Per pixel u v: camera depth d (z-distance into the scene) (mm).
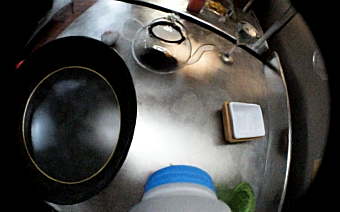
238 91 410
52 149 217
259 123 339
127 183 248
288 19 452
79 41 247
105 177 210
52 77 267
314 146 252
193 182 57
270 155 344
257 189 312
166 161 285
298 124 354
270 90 440
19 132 184
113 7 415
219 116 358
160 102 329
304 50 360
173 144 302
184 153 301
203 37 460
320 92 271
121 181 246
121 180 247
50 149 216
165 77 356
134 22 405
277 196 241
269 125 397
